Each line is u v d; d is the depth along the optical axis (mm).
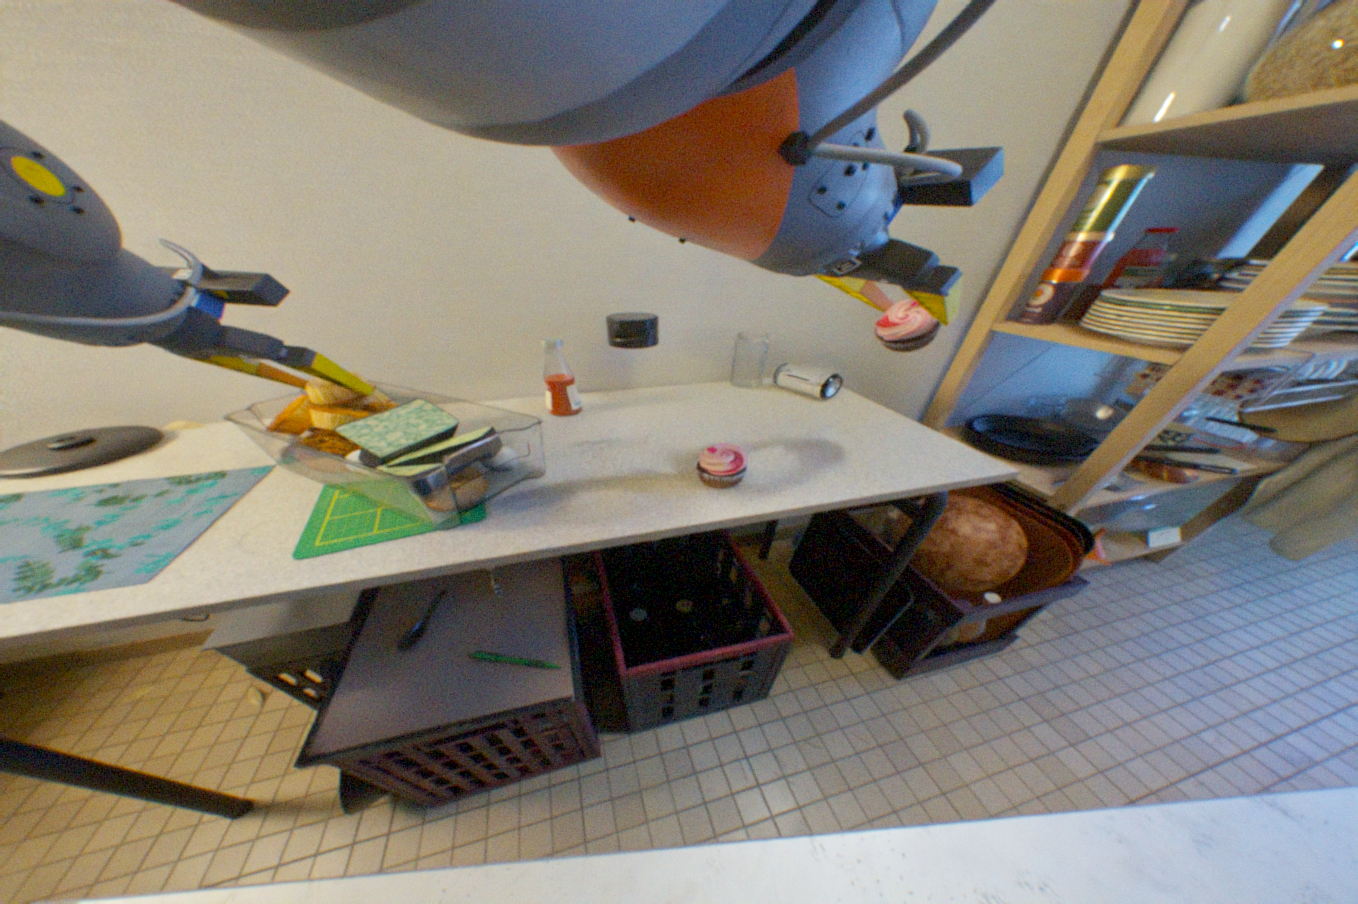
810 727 857
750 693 861
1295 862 215
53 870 659
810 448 613
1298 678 957
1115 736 845
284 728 852
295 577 377
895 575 745
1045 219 770
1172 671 972
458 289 654
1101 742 834
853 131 184
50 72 426
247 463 565
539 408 752
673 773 782
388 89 72
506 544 419
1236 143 690
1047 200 761
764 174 184
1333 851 219
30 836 697
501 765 685
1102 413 1165
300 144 505
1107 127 678
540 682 577
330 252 582
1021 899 203
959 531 867
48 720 864
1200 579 1236
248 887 205
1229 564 1293
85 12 409
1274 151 750
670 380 868
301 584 369
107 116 454
